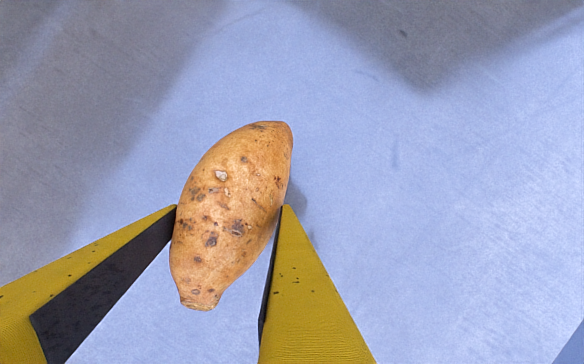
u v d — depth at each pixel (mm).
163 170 215
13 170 212
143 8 209
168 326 219
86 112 211
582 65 219
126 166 214
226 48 212
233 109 214
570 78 219
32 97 210
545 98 219
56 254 215
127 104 212
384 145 218
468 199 221
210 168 124
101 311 85
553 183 222
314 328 58
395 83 216
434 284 223
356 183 219
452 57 216
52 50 209
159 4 210
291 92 215
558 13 217
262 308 65
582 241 225
